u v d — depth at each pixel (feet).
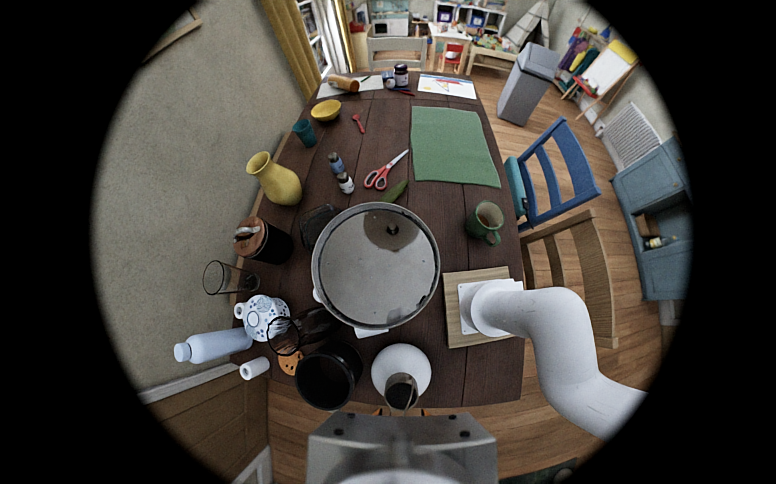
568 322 0.448
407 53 7.795
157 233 1.296
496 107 5.763
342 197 1.758
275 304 1.200
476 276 1.392
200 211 1.918
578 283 3.466
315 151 2.006
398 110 2.194
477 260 1.487
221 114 1.952
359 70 7.156
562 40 5.614
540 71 3.369
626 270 3.374
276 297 1.452
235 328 1.227
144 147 1.005
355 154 1.943
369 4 7.252
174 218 1.519
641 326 2.710
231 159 2.368
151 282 1.193
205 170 1.914
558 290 0.541
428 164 1.838
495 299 0.949
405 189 1.752
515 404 2.683
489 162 1.820
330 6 3.921
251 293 1.468
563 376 0.406
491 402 1.063
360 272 0.824
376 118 2.151
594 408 0.271
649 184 2.863
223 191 2.309
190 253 1.773
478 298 1.109
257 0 1.598
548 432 2.262
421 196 1.718
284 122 3.594
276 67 2.795
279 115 3.360
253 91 2.441
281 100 3.288
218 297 2.224
